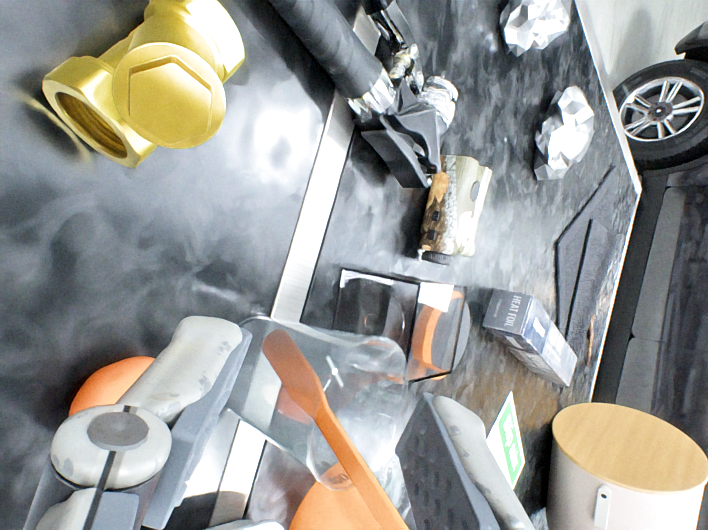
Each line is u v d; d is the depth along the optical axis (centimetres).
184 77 17.6
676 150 341.4
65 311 23.1
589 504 88.3
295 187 33.2
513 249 67.3
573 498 91.1
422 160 38.5
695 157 350.3
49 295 22.5
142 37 19.1
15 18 20.1
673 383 309.9
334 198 36.8
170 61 17.3
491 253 61.5
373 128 35.7
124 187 24.2
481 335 63.5
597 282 103.1
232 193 29.2
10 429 22.3
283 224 32.9
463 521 6.9
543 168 66.1
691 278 316.9
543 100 66.3
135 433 5.4
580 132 63.9
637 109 365.7
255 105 29.5
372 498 25.6
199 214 27.7
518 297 61.7
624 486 82.8
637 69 449.9
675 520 83.9
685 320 313.6
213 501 32.2
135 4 23.4
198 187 27.4
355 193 38.3
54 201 22.0
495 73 53.8
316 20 28.4
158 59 17.6
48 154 21.6
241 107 28.7
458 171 44.3
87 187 23.0
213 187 28.1
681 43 364.2
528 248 71.9
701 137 335.1
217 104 19.1
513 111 59.3
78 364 24.0
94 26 22.2
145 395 6.4
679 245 324.5
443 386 57.0
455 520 7.2
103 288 24.3
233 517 33.9
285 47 30.6
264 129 30.3
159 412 6.1
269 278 32.7
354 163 37.6
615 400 329.1
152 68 17.2
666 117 353.4
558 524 96.6
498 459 76.6
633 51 426.4
